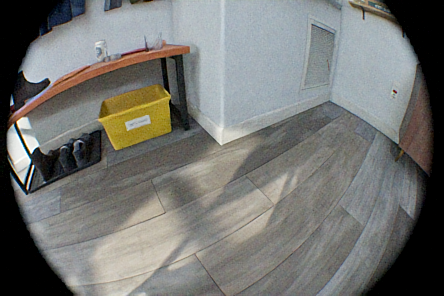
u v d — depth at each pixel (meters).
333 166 0.698
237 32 0.570
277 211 0.541
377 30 0.635
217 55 0.619
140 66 0.934
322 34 0.867
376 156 0.729
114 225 0.467
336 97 1.287
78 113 0.816
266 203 0.571
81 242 0.371
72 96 0.737
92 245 0.378
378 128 0.974
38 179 0.536
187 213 0.541
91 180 0.621
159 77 1.050
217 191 0.620
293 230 0.473
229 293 0.318
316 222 0.484
